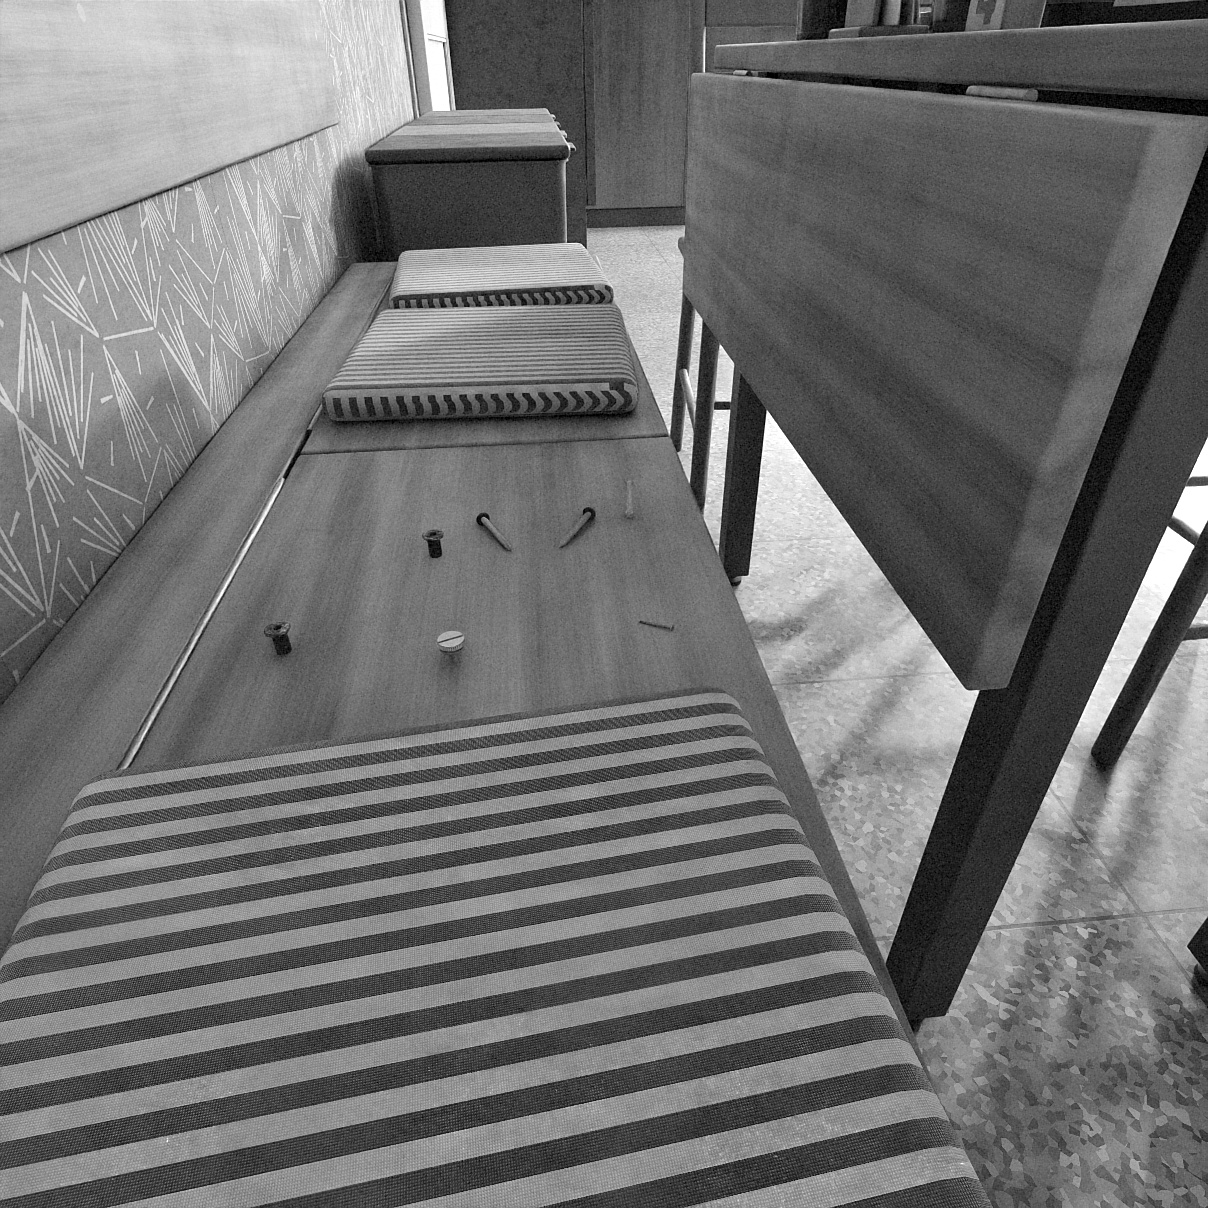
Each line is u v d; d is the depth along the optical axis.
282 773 0.336
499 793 0.325
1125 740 0.976
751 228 0.764
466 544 0.560
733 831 0.307
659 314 2.747
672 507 0.601
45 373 0.492
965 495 0.407
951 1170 0.214
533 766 0.337
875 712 1.082
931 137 0.419
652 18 3.646
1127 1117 0.669
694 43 1.384
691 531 0.571
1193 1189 0.626
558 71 3.161
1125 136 0.284
